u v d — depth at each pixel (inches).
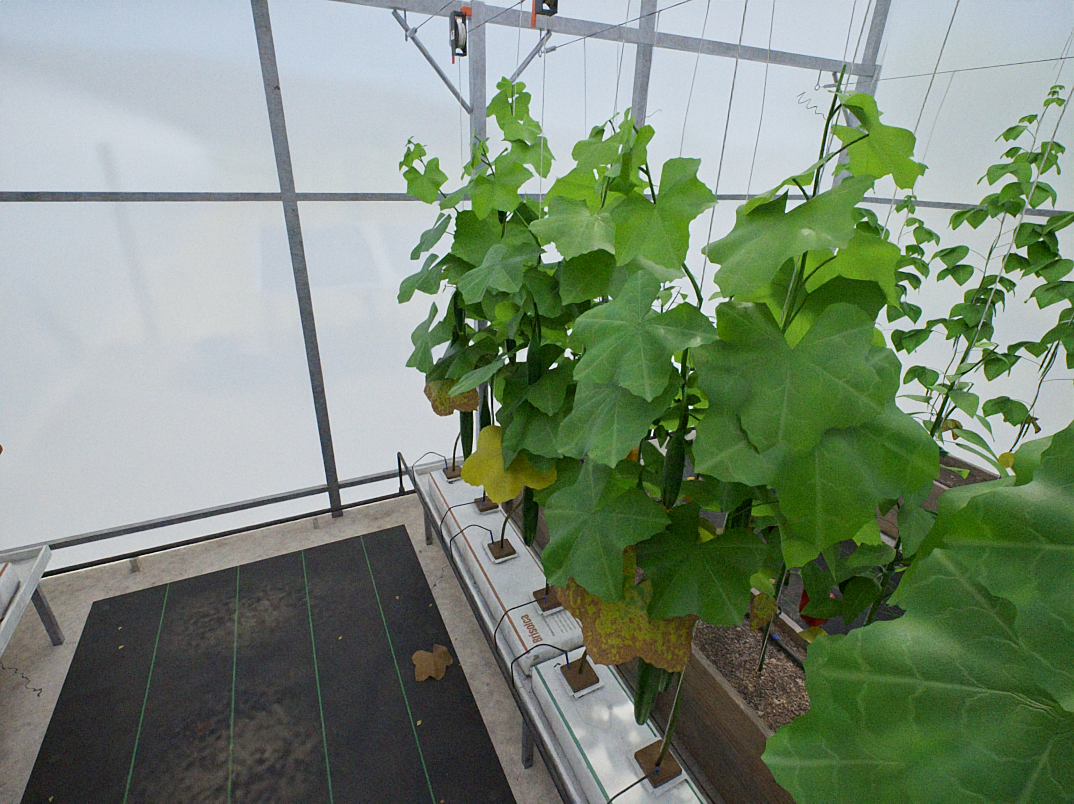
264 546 92.57
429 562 90.04
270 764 59.41
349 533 96.40
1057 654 12.38
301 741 61.83
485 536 72.50
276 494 95.10
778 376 26.97
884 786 18.05
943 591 16.62
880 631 16.89
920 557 23.21
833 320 27.16
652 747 45.90
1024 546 14.03
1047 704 13.64
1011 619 15.11
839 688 16.82
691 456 29.10
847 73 107.53
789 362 27.09
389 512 102.44
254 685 68.18
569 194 48.23
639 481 36.01
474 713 65.55
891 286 27.46
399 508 103.70
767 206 28.64
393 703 66.46
